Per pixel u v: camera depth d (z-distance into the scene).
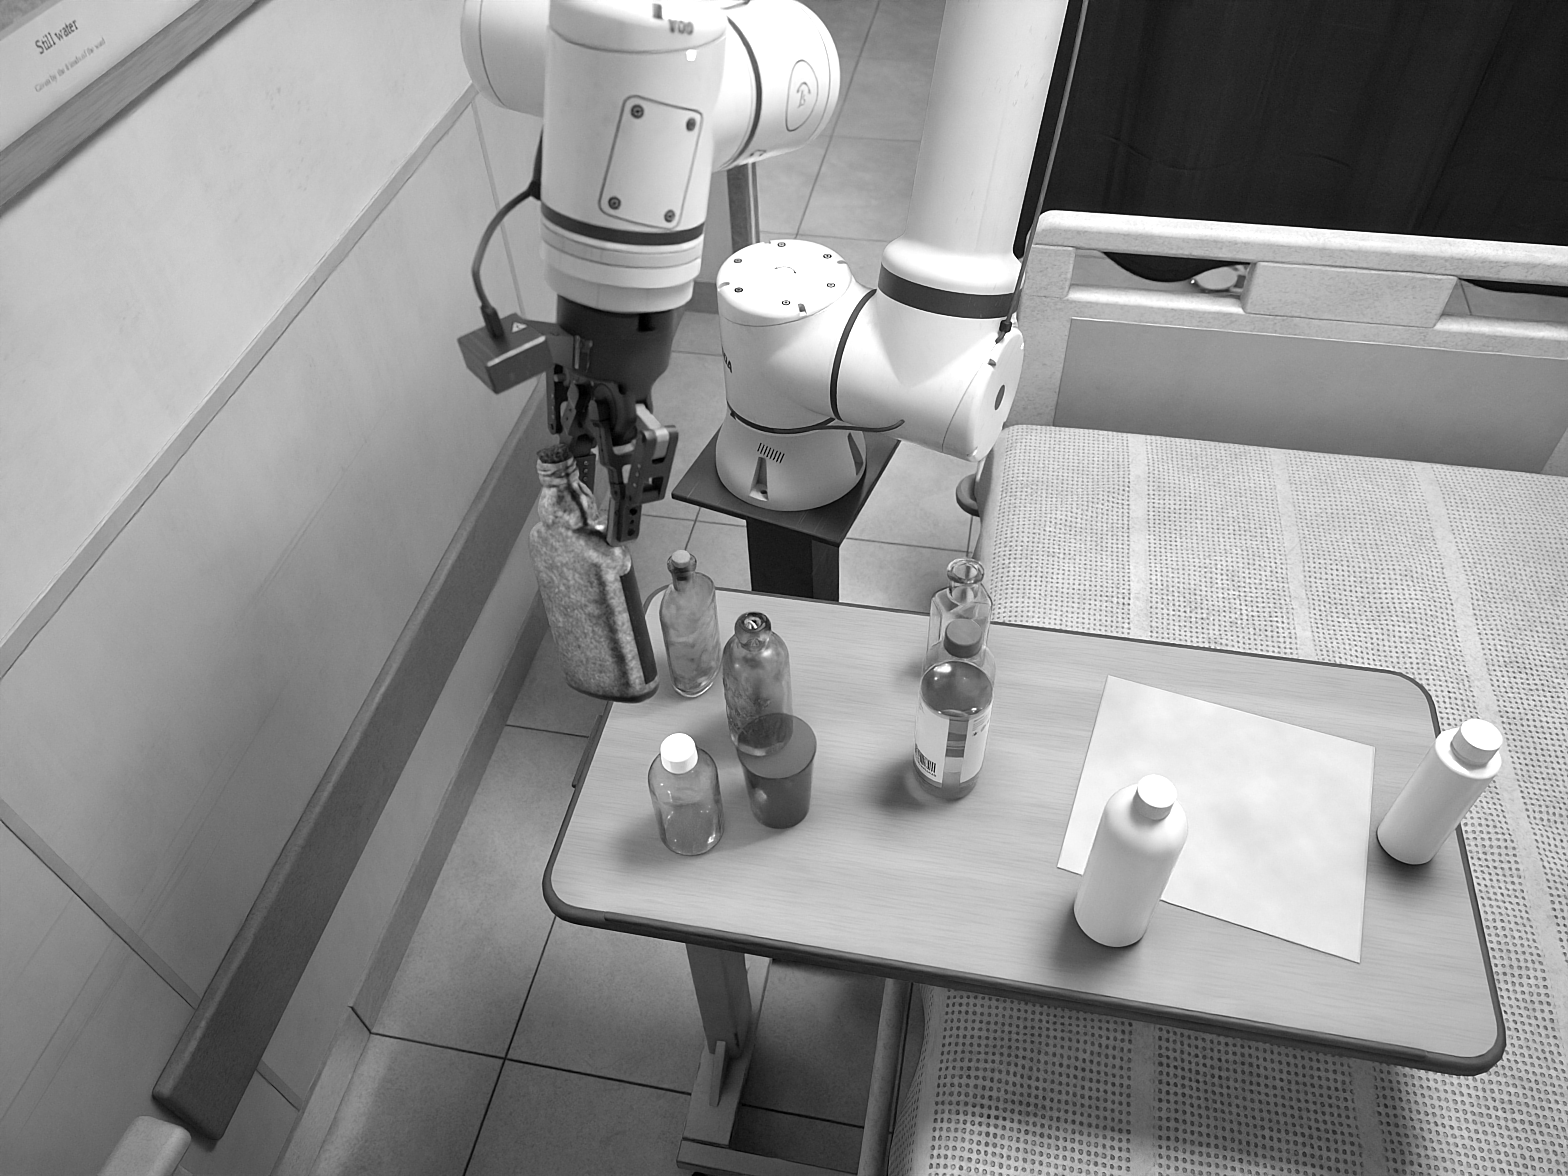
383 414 1.630
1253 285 1.599
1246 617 1.462
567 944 1.899
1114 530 1.578
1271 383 1.706
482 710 2.100
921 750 1.052
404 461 1.706
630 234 0.667
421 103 1.629
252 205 1.295
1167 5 2.384
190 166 1.190
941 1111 1.087
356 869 1.714
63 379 1.062
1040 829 1.064
